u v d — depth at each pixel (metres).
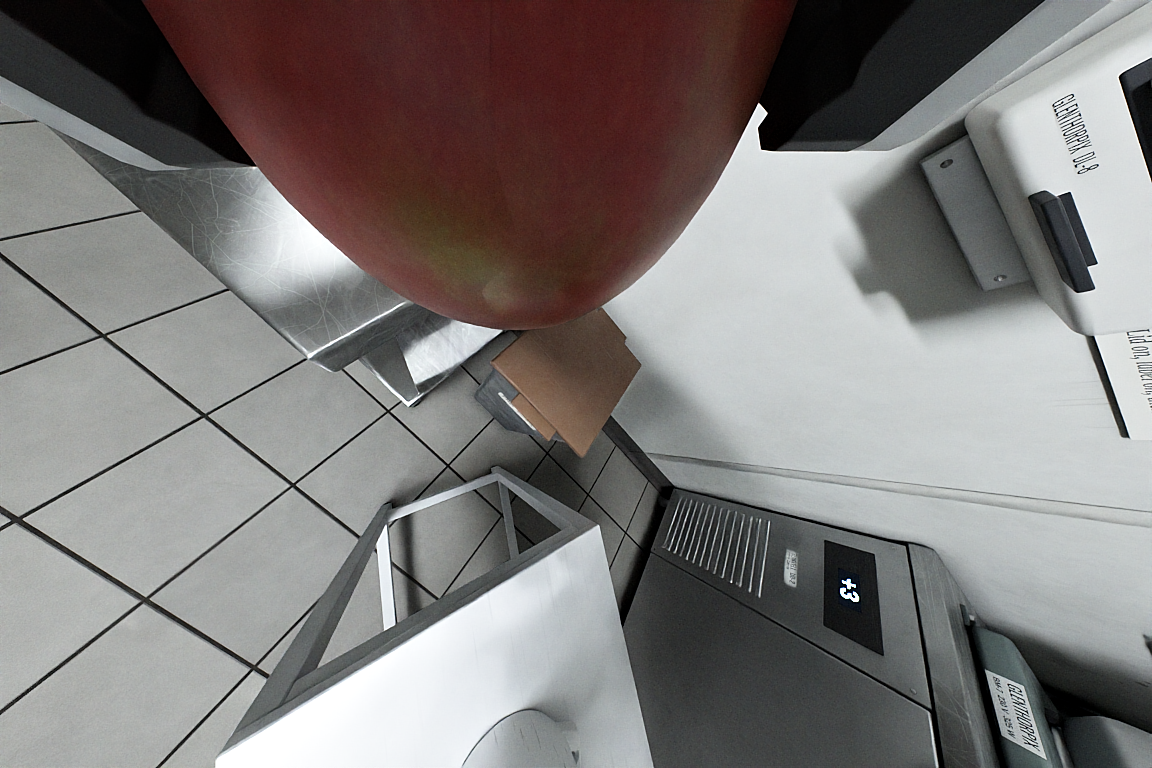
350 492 0.762
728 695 0.649
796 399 0.575
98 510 0.555
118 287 0.646
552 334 0.571
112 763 0.494
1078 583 0.473
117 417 0.596
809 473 0.687
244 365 0.720
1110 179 0.193
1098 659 0.542
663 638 0.828
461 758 0.244
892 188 0.317
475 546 0.884
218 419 0.671
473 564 0.868
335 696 0.216
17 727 0.462
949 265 0.328
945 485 0.502
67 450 0.555
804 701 0.569
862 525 0.697
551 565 0.330
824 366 0.495
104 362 0.607
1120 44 0.171
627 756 0.317
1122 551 0.407
